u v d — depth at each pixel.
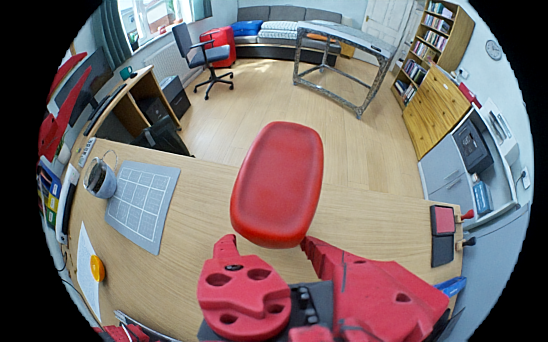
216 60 1.156
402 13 1.132
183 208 0.225
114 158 0.262
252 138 1.236
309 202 0.075
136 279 0.142
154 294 0.139
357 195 0.253
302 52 1.847
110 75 0.433
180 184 0.245
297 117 1.380
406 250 0.202
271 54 1.947
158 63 0.996
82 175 0.215
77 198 0.169
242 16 1.745
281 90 1.592
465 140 0.579
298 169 0.085
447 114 0.772
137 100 0.852
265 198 0.076
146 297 0.129
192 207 0.228
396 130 1.425
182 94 1.246
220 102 1.466
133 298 0.116
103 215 0.182
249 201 0.074
